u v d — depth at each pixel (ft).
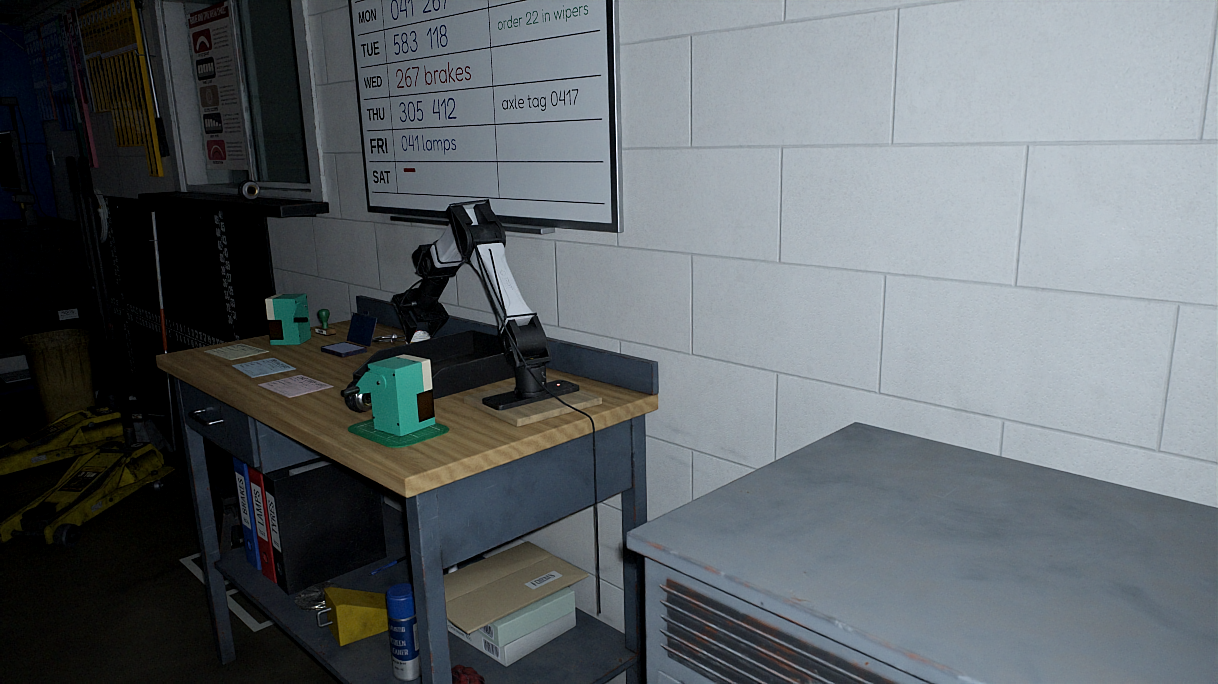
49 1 14.684
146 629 8.603
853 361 4.721
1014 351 4.078
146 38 11.489
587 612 6.926
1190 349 3.553
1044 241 3.888
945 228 4.208
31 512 10.505
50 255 14.603
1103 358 3.801
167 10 11.191
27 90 16.525
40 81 16.052
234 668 7.920
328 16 8.111
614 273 5.957
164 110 11.624
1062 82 3.711
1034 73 3.785
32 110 16.633
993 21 3.867
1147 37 3.455
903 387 4.532
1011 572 2.835
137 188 13.306
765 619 2.854
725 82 4.985
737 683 2.997
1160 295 3.595
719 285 5.303
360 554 7.570
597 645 6.327
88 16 13.119
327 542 7.323
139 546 10.414
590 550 6.743
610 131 5.646
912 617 2.592
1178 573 2.795
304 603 6.922
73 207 16.390
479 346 6.967
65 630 8.622
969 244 4.137
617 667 6.063
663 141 5.410
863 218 4.515
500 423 5.302
